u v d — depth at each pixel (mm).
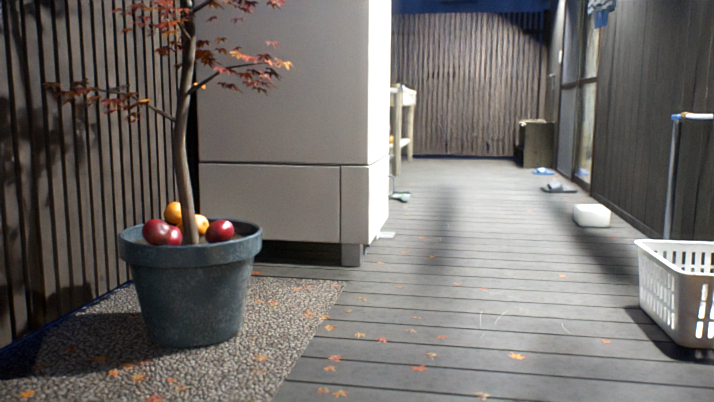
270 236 2553
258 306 2030
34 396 1399
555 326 1860
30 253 1639
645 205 3202
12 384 1458
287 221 2530
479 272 2458
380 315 1948
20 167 1591
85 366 1560
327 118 2435
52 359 1601
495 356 1636
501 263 2599
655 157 3065
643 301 1997
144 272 1619
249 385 1460
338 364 1579
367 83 2387
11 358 1606
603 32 4282
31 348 1672
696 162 2529
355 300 2096
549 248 2877
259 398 1396
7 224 1553
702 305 2031
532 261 2641
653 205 3072
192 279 1606
